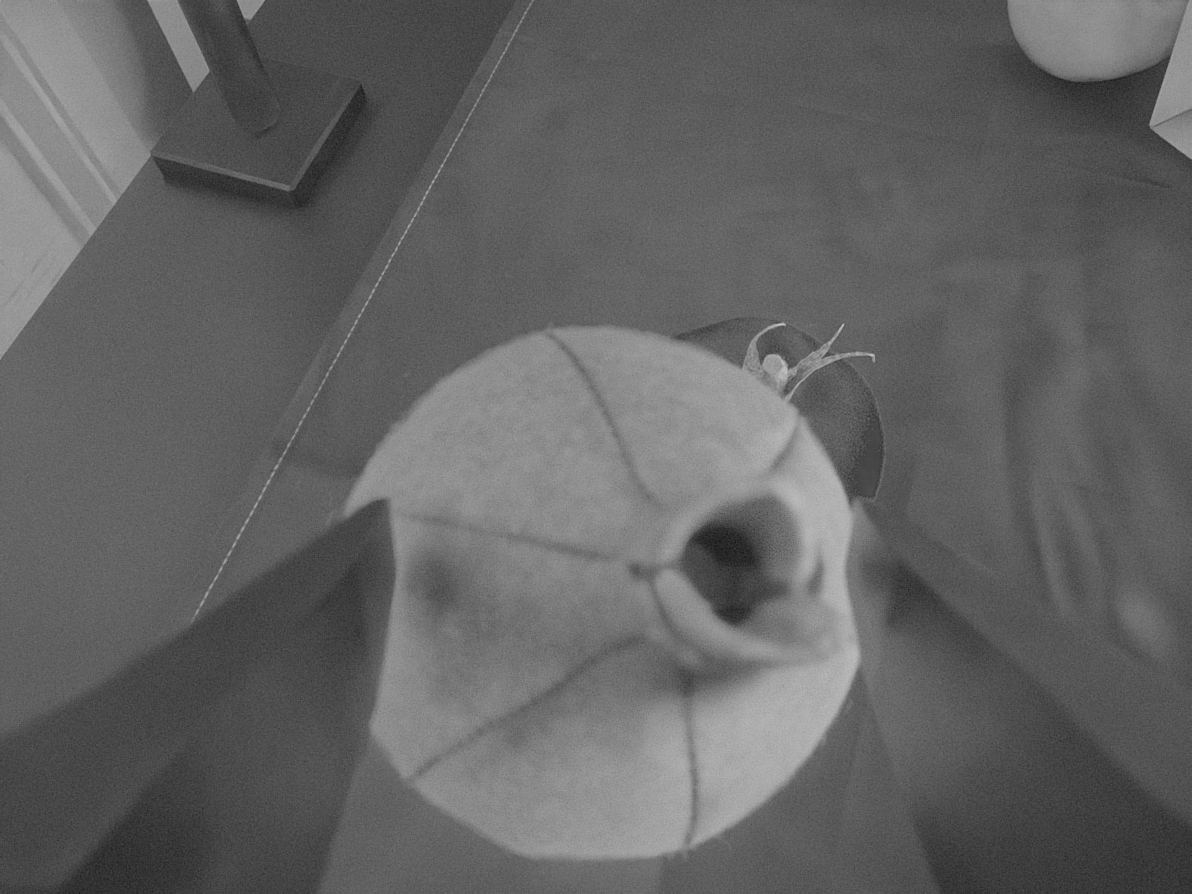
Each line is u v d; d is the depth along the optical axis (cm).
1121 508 29.5
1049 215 34.9
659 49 39.2
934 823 8.6
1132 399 31.3
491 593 9.9
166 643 7.3
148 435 31.3
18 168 116.0
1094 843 6.3
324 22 40.4
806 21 39.9
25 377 32.5
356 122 37.7
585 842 11.2
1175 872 5.6
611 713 9.6
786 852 25.2
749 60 38.8
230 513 29.9
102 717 6.4
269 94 35.3
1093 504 29.6
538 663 9.7
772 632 7.6
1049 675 7.0
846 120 37.2
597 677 9.4
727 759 10.4
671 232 34.8
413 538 10.8
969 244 34.4
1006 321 32.8
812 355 25.2
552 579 9.4
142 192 36.2
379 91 38.5
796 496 6.9
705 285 33.7
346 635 8.7
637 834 10.8
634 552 7.9
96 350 32.9
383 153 36.9
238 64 33.4
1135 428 30.8
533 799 10.6
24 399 32.1
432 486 10.9
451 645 10.3
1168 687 6.9
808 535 7.1
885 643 9.3
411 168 36.6
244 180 35.0
